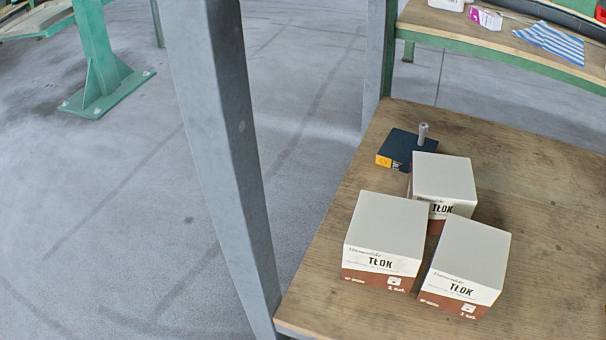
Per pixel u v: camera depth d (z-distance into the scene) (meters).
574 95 1.313
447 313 0.445
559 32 0.876
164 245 0.794
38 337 0.571
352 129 1.108
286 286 0.714
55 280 0.696
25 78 1.724
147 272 0.735
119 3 2.845
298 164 0.994
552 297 0.434
